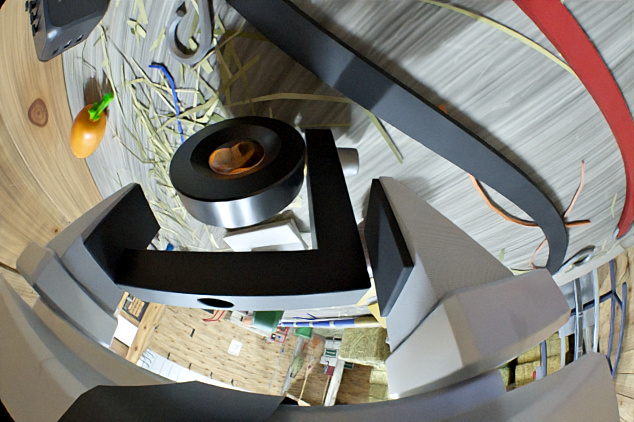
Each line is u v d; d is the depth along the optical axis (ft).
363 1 0.183
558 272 0.408
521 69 0.171
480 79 0.209
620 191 0.168
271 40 0.226
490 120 0.244
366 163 0.369
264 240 0.600
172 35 0.231
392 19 0.192
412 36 0.201
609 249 0.275
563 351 1.778
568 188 0.251
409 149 0.326
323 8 0.199
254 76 0.292
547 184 0.270
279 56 0.262
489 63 0.188
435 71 0.226
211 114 0.359
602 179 0.190
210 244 0.864
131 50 0.259
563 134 0.196
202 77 0.304
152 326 8.106
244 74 0.288
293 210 0.521
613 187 0.179
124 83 0.323
